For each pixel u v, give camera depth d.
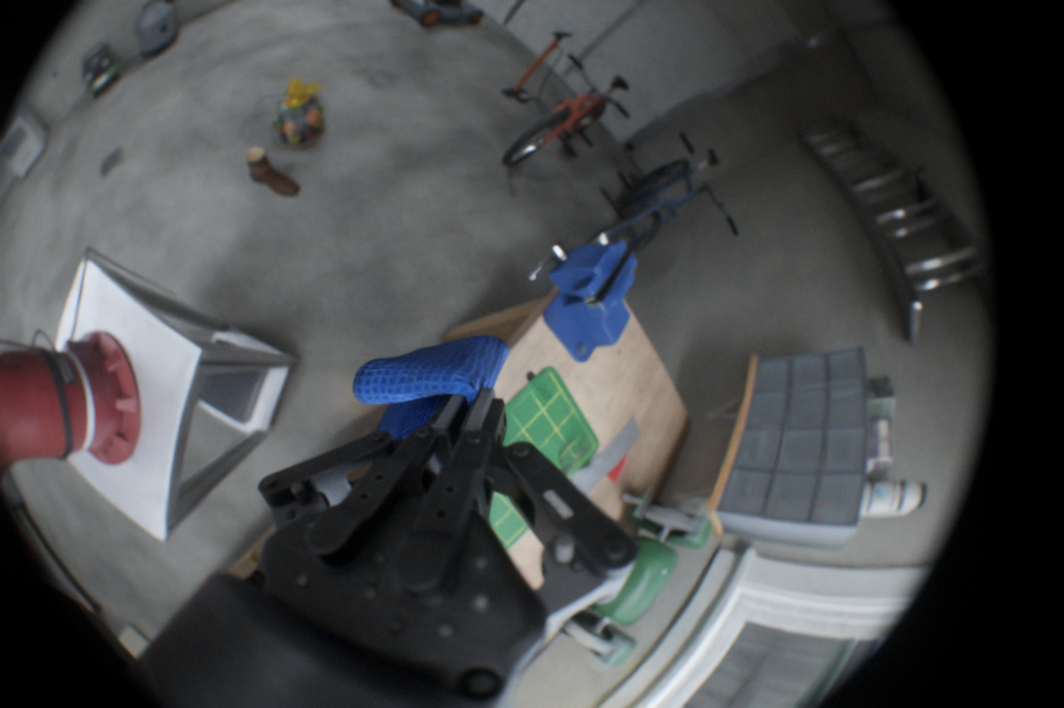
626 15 1.397
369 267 1.261
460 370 0.150
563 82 2.261
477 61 1.808
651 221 2.388
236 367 0.427
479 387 0.146
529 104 1.943
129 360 0.208
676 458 0.654
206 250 0.918
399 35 1.535
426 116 1.516
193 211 0.888
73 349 0.117
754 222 1.131
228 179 0.982
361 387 0.150
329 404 1.095
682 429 0.679
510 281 1.575
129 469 0.171
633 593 0.320
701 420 0.695
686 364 0.919
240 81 0.997
